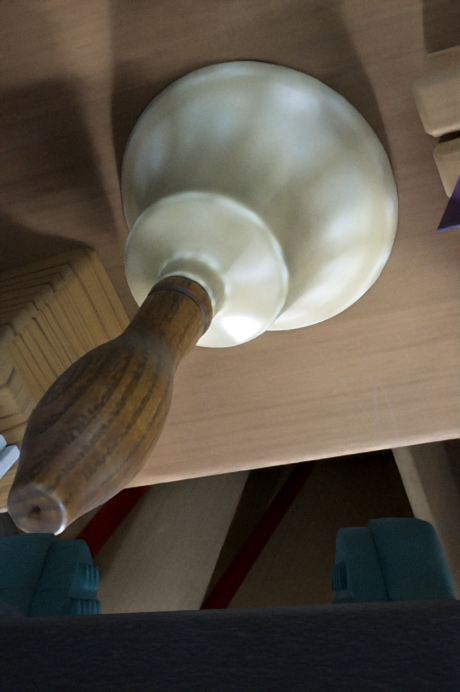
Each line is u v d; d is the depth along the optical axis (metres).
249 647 0.056
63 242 0.424
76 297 0.402
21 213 0.424
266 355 0.422
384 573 0.135
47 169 0.414
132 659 0.055
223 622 0.058
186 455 0.448
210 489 1.211
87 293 0.408
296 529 1.258
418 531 0.144
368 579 0.134
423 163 0.380
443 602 0.059
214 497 1.216
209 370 0.430
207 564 1.179
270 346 0.420
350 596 0.135
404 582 0.132
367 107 0.377
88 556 0.152
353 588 0.133
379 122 0.378
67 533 0.985
